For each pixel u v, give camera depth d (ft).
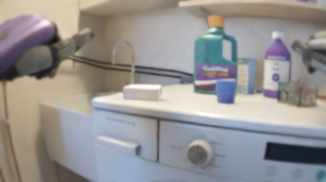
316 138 1.062
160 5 3.955
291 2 2.275
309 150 1.067
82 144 2.828
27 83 3.301
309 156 1.068
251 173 1.285
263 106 1.692
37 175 3.524
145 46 4.532
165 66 4.358
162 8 4.185
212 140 1.401
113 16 4.857
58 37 1.094
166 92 2.497
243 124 1.290
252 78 2.419
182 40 4.100
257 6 2.694
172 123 1.540
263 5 2.593
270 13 2.935
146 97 1.888
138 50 4.633
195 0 3.132
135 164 1.790
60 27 3.821
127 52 4.787
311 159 1.060
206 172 1.450
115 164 1.914
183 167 1.537
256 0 2.529
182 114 1.496
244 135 1.288
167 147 1.583
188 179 1.551
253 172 1.277
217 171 1.407
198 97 2.148
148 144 1.666
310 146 1.063
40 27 0.922
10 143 2.844
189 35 4.015
